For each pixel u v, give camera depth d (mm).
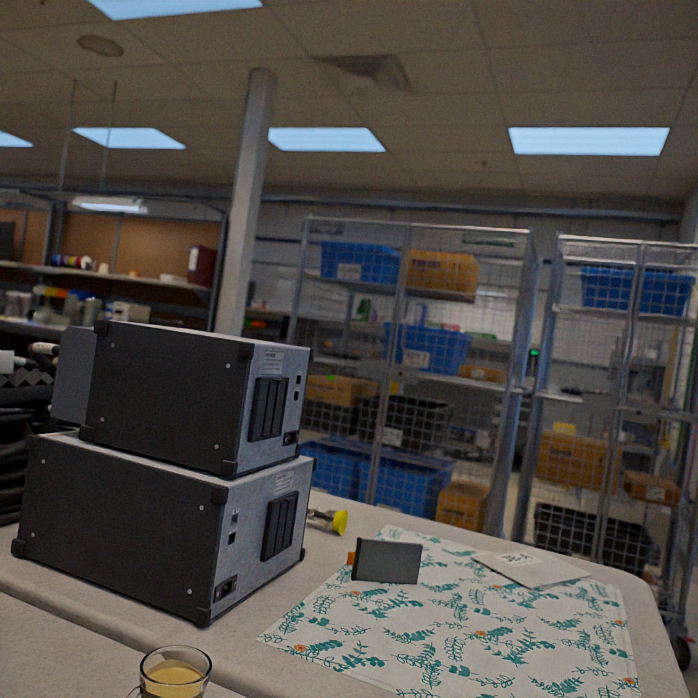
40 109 6080
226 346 751
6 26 4282
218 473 766
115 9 3789
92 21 4005
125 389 805
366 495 2798
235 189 4396
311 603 824
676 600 2457
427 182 6655
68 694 561
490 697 658
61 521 805
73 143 7211
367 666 684
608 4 3017
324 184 7404
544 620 880
